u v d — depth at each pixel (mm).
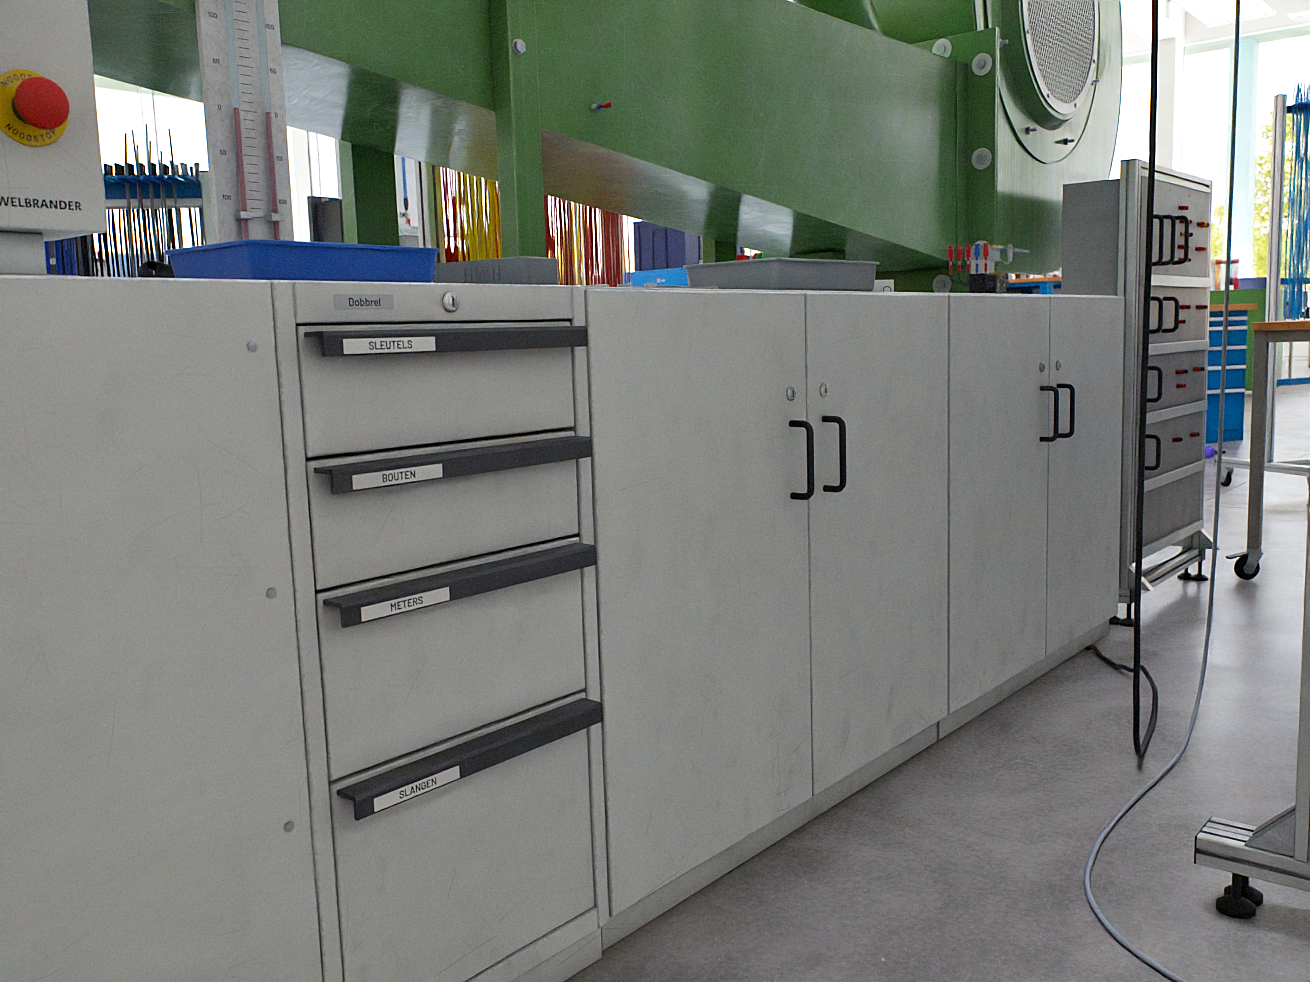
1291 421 8768
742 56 2077
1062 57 3255
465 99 1596
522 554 1334
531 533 1343
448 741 1269
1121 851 1754
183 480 1011
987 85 2731
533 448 1293
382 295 1160
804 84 2234
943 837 1821
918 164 2605
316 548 1122
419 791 1196
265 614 1081
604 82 1806
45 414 920
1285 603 3232
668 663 1551
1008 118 2952
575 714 1373
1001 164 2942
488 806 1316
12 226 925
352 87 1550
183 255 1165
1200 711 2367
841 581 1886
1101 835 1793
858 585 1930
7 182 921
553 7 1713
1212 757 2117
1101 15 3412
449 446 1242
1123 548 3026
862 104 2404
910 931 1541
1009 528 2397
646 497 1495
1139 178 2918
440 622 1246
